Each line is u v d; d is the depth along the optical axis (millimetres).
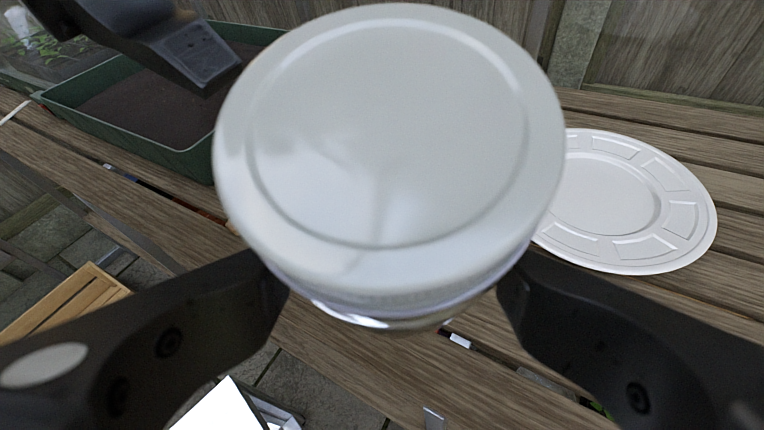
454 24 77
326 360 832
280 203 60
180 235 498
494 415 307
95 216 1278
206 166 528
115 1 117
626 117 570
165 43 108
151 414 62
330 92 71
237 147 65
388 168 62
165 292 70
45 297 1213
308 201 60
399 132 66
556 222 424
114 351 53
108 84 771
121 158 650
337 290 53
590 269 392
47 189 1165
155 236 503
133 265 1480
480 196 59
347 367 816
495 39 74
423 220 57
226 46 116
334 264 54
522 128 64
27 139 739
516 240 54
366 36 78
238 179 62
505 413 307
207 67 111
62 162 663
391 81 72
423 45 76
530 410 307
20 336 1183
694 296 369
